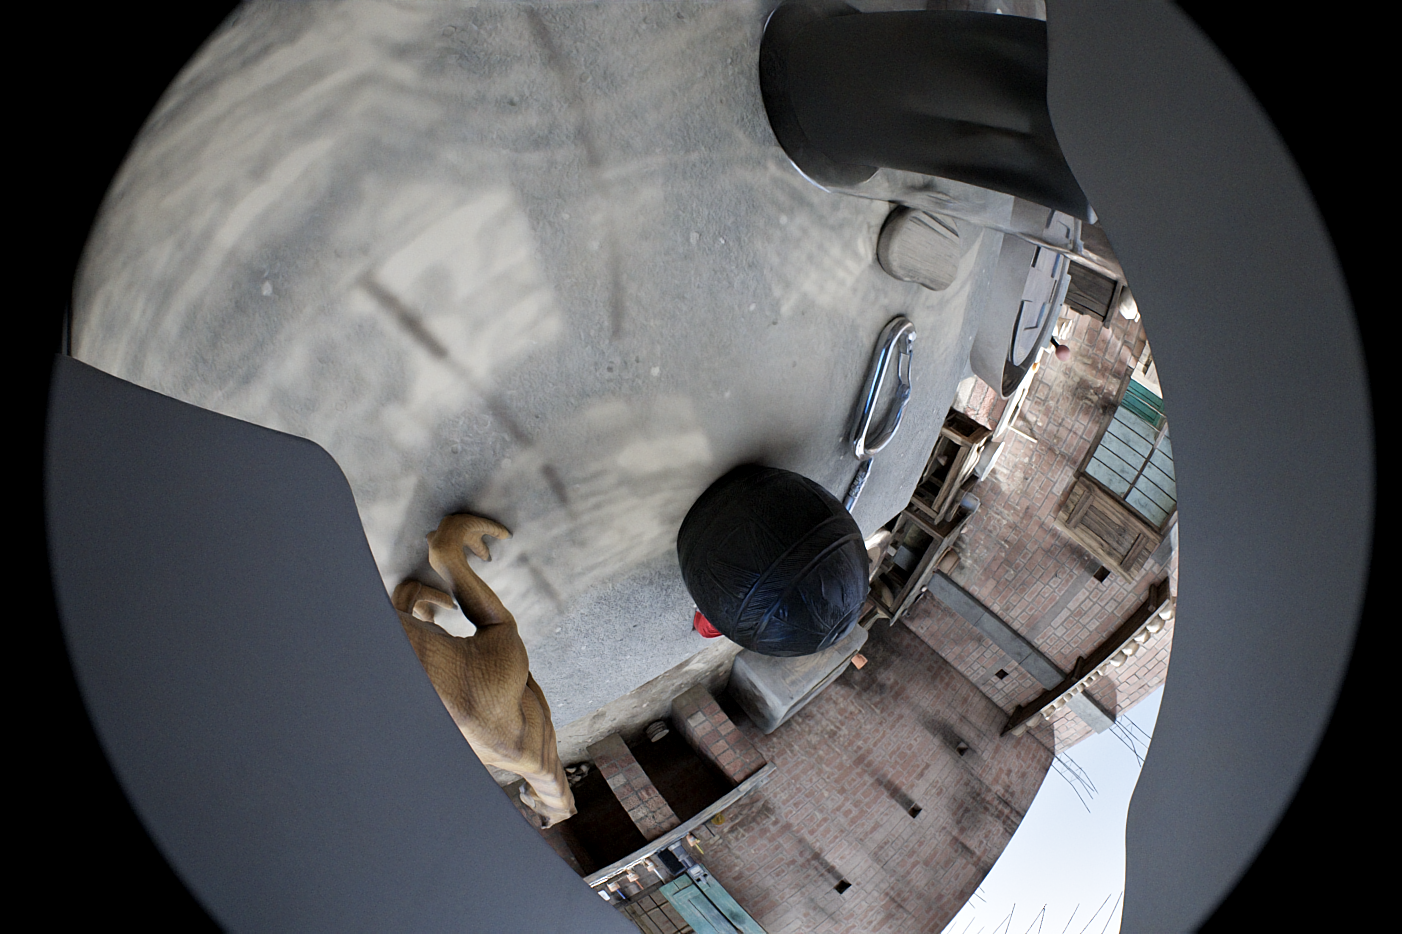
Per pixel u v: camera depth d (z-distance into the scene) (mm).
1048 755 2552
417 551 131
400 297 86
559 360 131
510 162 84
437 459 120
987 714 3051
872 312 227
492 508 144
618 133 96
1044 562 2515
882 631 3892
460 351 107
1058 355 660
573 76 76
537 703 115
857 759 2828
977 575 3087
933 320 285
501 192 88
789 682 2700
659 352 155
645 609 252
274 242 52
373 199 66
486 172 82
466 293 99
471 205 85
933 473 3140
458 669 82
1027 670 2721
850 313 214
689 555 206
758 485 203
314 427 85
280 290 60
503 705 90
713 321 162
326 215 59
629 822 2352
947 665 3542
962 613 3235
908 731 3006
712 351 171
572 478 162
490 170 82
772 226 151
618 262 124
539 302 115
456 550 111
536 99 76
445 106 62
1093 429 1966
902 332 240
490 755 85
